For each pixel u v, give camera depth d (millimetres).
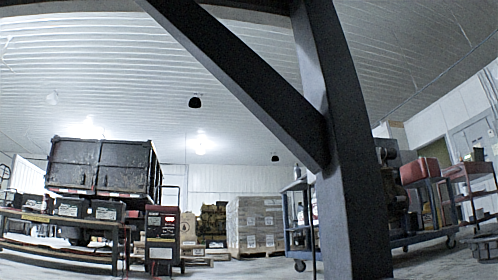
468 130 4069
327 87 464
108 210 2227
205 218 7854
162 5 488
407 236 1895
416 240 1758
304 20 557
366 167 417
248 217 4233
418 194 2463
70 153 4945
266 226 4242
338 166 409
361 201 390
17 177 7449
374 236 372
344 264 361
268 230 4221
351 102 464
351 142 429
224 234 7847
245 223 4184
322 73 476
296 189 2389
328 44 513
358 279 339
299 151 445
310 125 452
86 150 5065
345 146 423
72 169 4836
